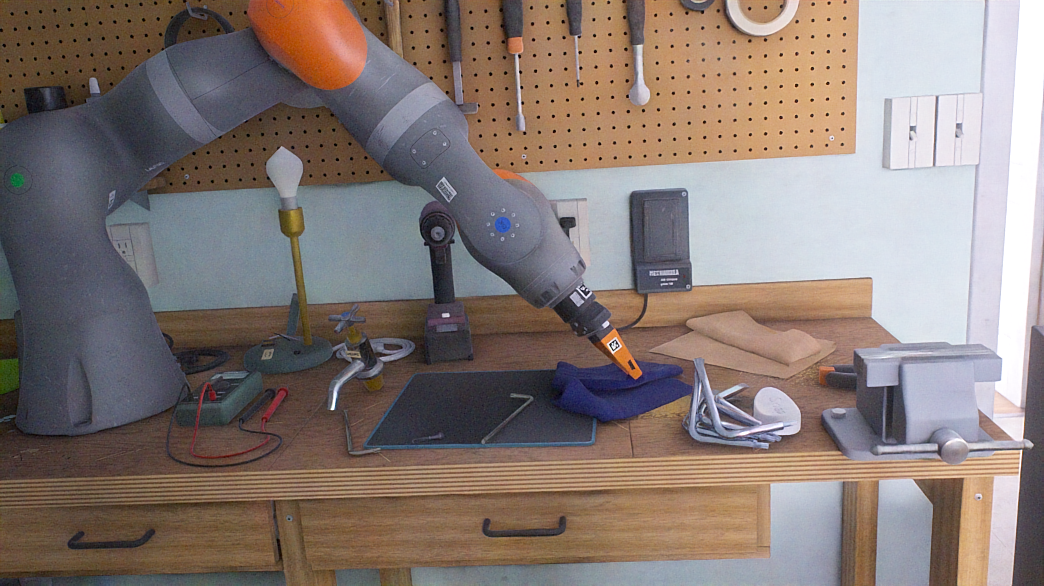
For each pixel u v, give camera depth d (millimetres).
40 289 1181
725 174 1477
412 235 1534
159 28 1449
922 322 1520
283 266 1561
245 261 1563
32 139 1136
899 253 1493
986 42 1390
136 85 1158
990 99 1410
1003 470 996
